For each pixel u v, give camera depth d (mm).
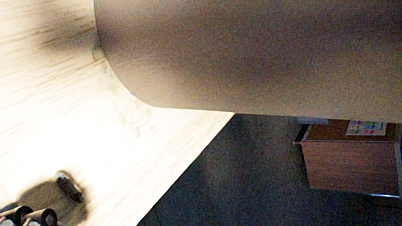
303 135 3636
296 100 214
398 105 182
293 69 193
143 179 331
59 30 261
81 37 277
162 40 243
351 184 3461
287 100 219
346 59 172
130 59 275
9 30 231
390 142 3105
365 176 3352
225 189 2302
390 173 3225
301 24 176
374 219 7928
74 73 270
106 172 293
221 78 231
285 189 3299
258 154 2791
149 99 313
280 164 3213
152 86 285
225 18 203
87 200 276
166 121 364
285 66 195
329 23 167
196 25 218
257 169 2762
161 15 236
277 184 3126
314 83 193
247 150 2617
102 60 294
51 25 255
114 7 267
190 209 1948
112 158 299
